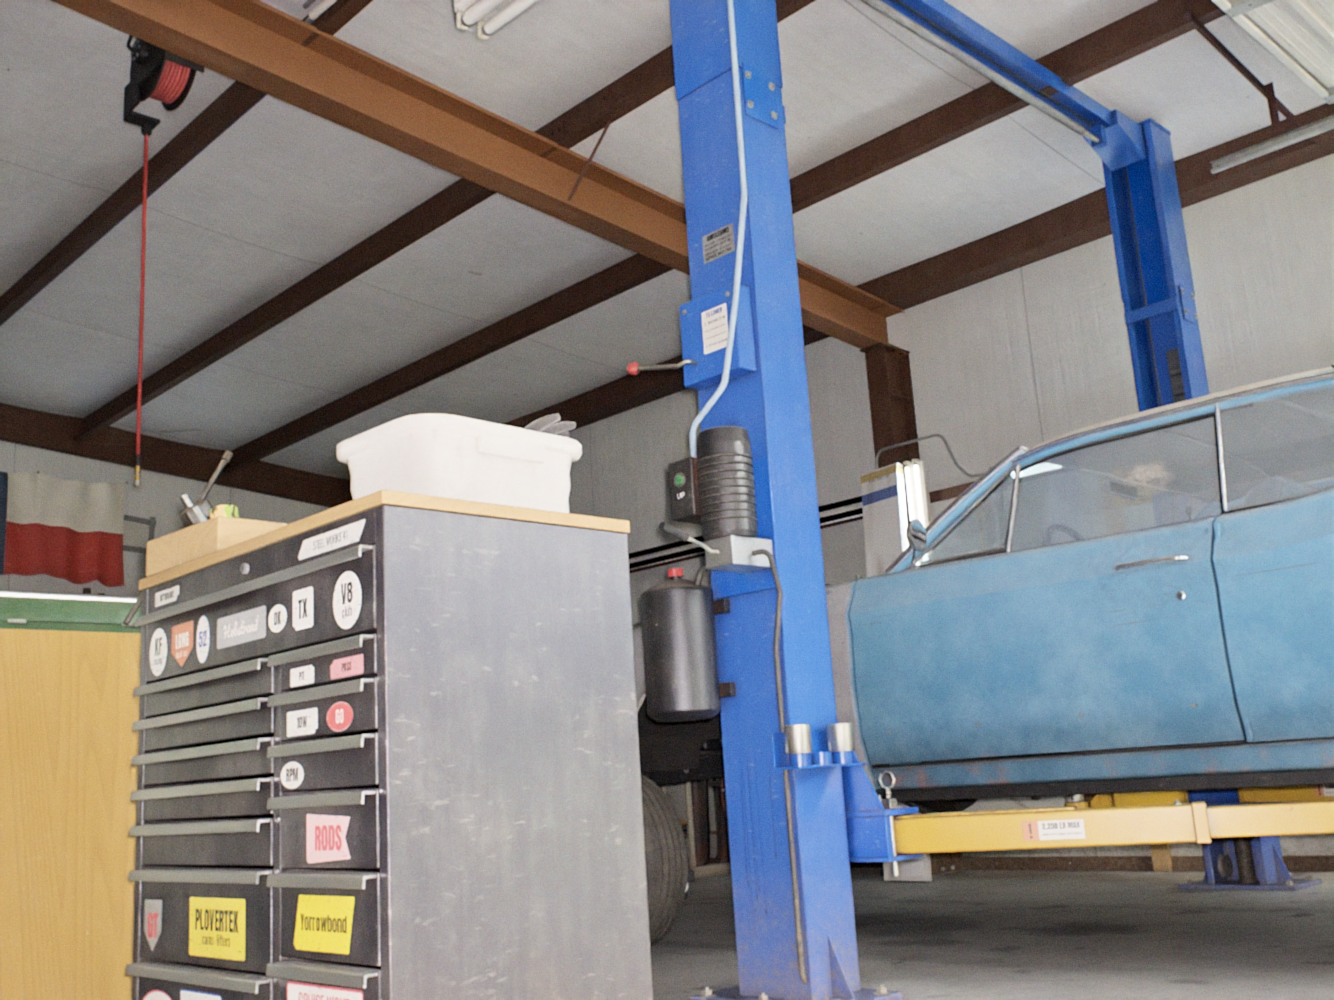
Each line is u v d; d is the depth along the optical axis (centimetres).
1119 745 358.9
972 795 406.7
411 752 177.9
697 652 357.1
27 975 252.1
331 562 186.8
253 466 1170.3
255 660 200.8
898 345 818.2
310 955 183.9
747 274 380.6
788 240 394.3
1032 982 356.4
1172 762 350.1
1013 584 384.4
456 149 597.3
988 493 411.2
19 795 266.5
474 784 184.1
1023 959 398.3
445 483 196.2
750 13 403.1
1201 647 341.5
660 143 653.1
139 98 518.3
